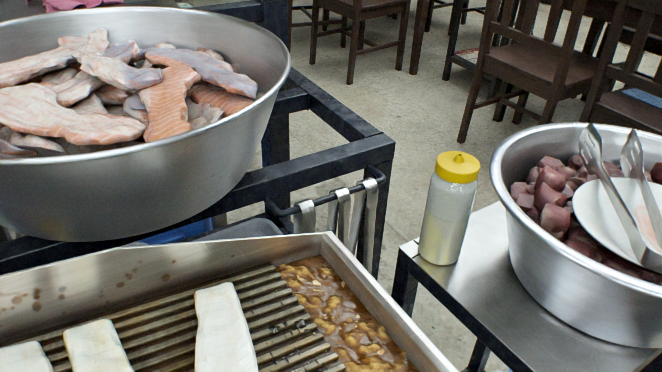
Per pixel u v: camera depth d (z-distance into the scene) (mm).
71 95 552
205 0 4301
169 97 545
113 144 509
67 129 489
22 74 587
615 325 479
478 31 3828
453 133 2451
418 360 427
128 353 398
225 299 437
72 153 516
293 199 1957
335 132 2420
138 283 436
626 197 543
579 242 492
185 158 454
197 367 372
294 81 899
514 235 538
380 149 720
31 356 369
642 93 1813
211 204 559
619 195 500
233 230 1127
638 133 628
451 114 2624
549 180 545
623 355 502
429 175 2131
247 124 499
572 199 521
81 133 482
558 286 494
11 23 665
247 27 693
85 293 412
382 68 3131
